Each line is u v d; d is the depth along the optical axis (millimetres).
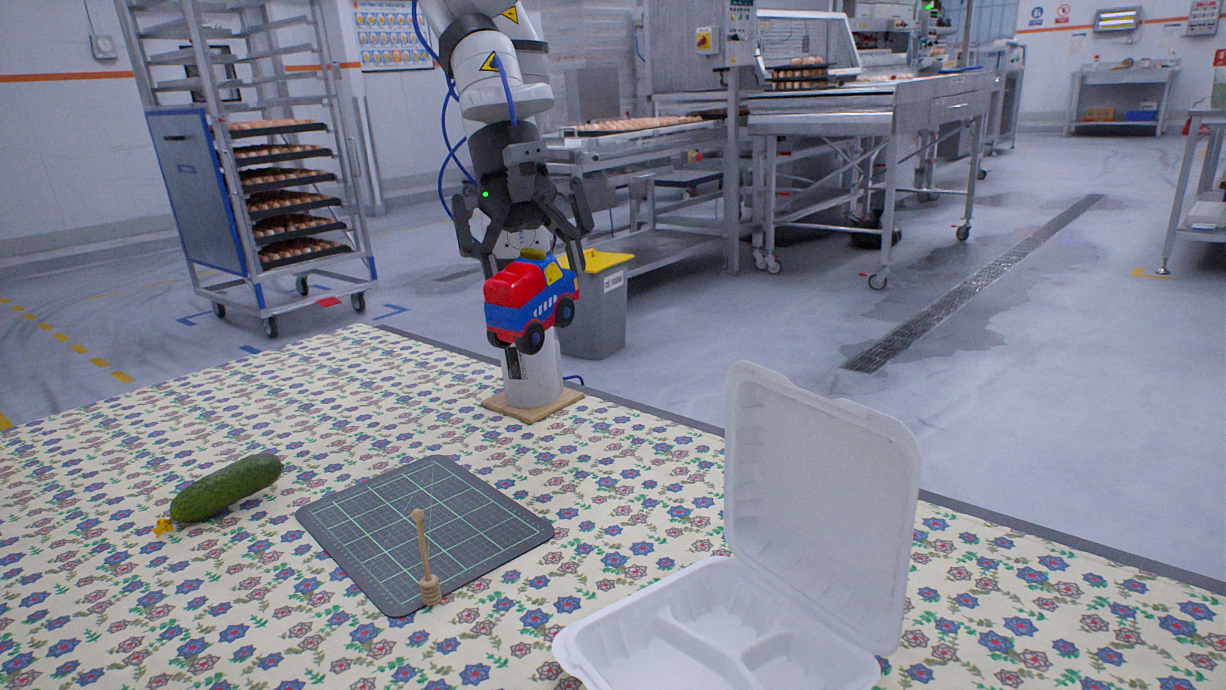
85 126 6012
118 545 913
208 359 3764
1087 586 736
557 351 1220
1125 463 2292
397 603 772
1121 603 711
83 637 757
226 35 4226
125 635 756
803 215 4809
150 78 4012
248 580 830
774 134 4164
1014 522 849
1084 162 8325
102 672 708
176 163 3935
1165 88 9781
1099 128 10922
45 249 5972
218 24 6690
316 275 5389
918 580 760
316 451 1121
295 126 3877
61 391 3460
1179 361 2996
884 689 631
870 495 616
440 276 5127
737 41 4053
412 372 1411
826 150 5092
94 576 855
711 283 4530
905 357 3216
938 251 4930
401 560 843
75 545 918
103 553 898
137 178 6359
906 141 6135
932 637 684
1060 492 2164
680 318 3921
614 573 801
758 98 4155
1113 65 10512
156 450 1159
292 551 878
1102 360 3054
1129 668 636
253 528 930
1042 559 779
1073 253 4671
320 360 1508
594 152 3595
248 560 866
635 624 693
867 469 613
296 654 715
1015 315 3640
